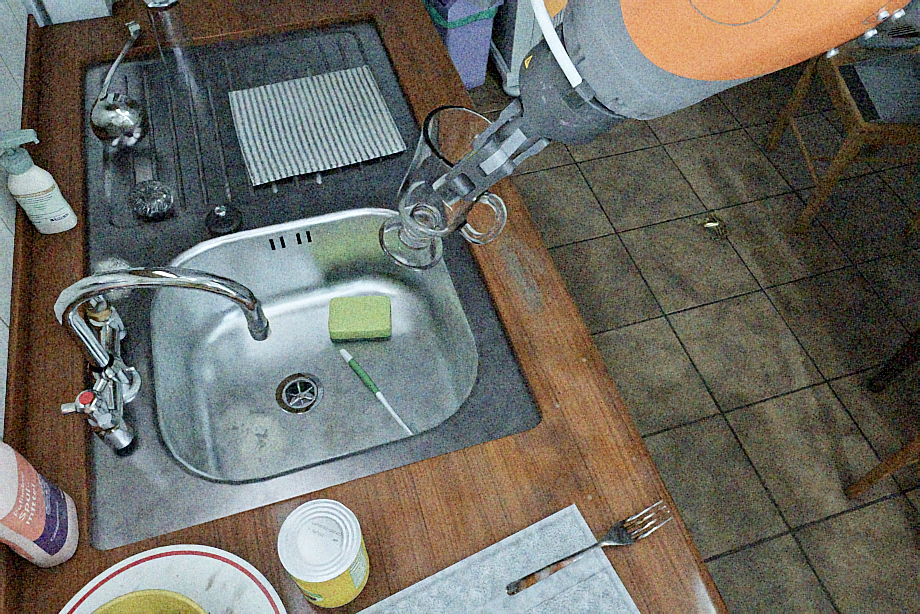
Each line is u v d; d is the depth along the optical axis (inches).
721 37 13.28
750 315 81.15
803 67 108.72
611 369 76.49
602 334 79.08
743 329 79.99
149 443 32.27
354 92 47.00
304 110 45.83
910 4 15.28
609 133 98.61
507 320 36.04
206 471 37.38
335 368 42.06
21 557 28.52
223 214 39.28
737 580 63.97
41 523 26.27
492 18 95.13
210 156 43.56
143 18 50.35
